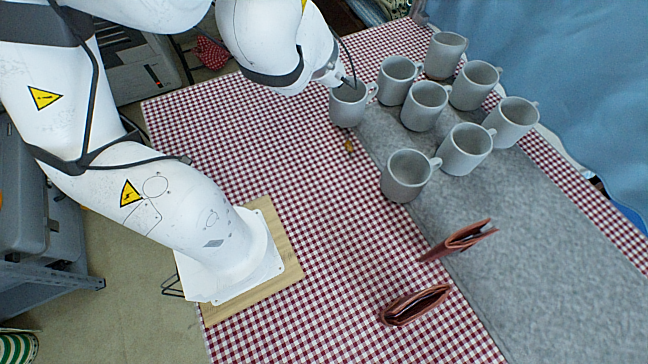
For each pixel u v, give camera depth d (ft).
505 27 2.068
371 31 2.624
